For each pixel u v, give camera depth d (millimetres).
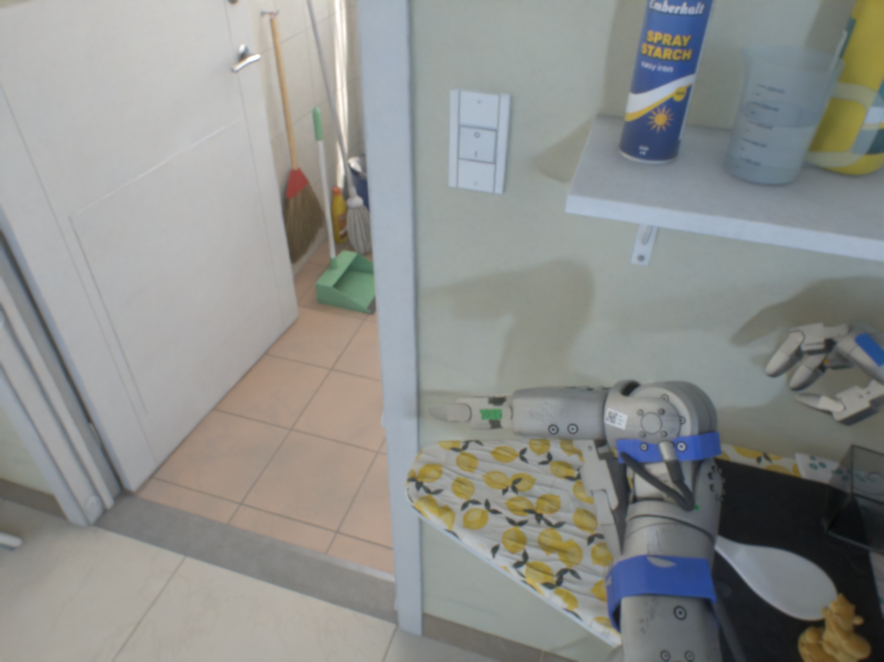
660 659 382
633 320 851
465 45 706
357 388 2227
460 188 813
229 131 1882
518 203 800
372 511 1839
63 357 1564
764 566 710
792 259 736
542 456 839
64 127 1386
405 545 1334
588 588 697
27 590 1648
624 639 393
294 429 2080
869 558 722
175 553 1732
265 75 2250
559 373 944
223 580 1673
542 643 1424
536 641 1427
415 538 1306
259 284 2214
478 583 1357
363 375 2278
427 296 934
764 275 758
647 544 427
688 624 393
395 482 1212
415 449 1135
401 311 951
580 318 875
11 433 1612
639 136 593
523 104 725
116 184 1551
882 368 636
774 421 878
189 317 1914
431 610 1490
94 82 1429
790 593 684
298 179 2512
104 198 1525
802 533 746
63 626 1576
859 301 741
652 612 396
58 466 1642
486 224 832
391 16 700
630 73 671
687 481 443
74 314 1527
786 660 635
